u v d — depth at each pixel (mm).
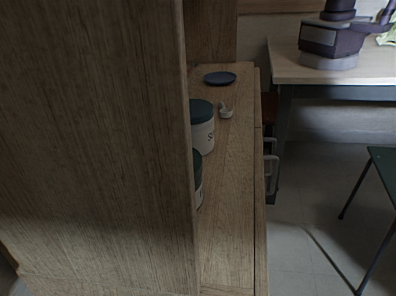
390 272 1254
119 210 259
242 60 1886
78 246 306
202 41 981
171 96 183
